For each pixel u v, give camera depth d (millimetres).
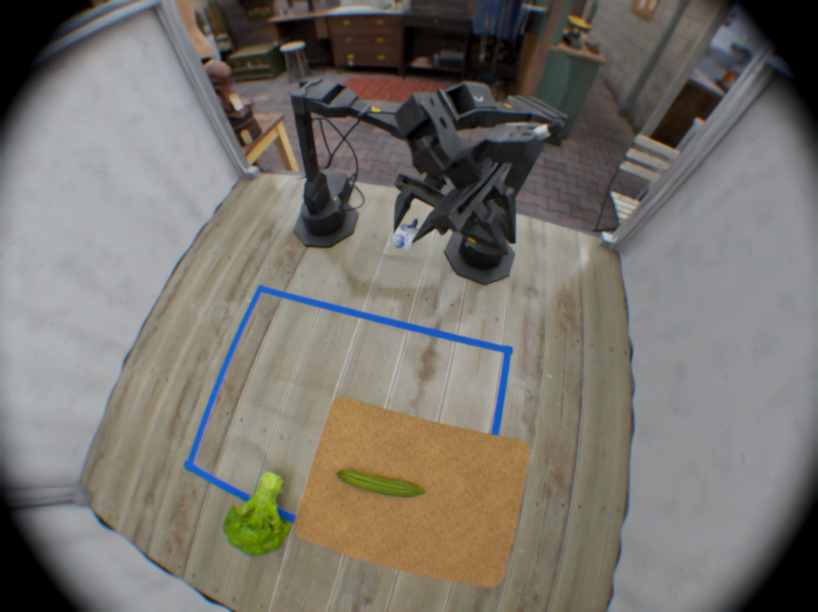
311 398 623
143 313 689
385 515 512
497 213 365
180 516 476
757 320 311
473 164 279
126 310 627
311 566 456
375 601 427
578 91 1746
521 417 607
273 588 426
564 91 1790
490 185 320
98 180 457
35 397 374
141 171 568
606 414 601
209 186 835
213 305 726
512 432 592
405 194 543
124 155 502
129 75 424
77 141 373
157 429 564
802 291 234
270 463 553
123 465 510
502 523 501
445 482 544
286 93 2774
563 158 2184
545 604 412
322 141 2229
